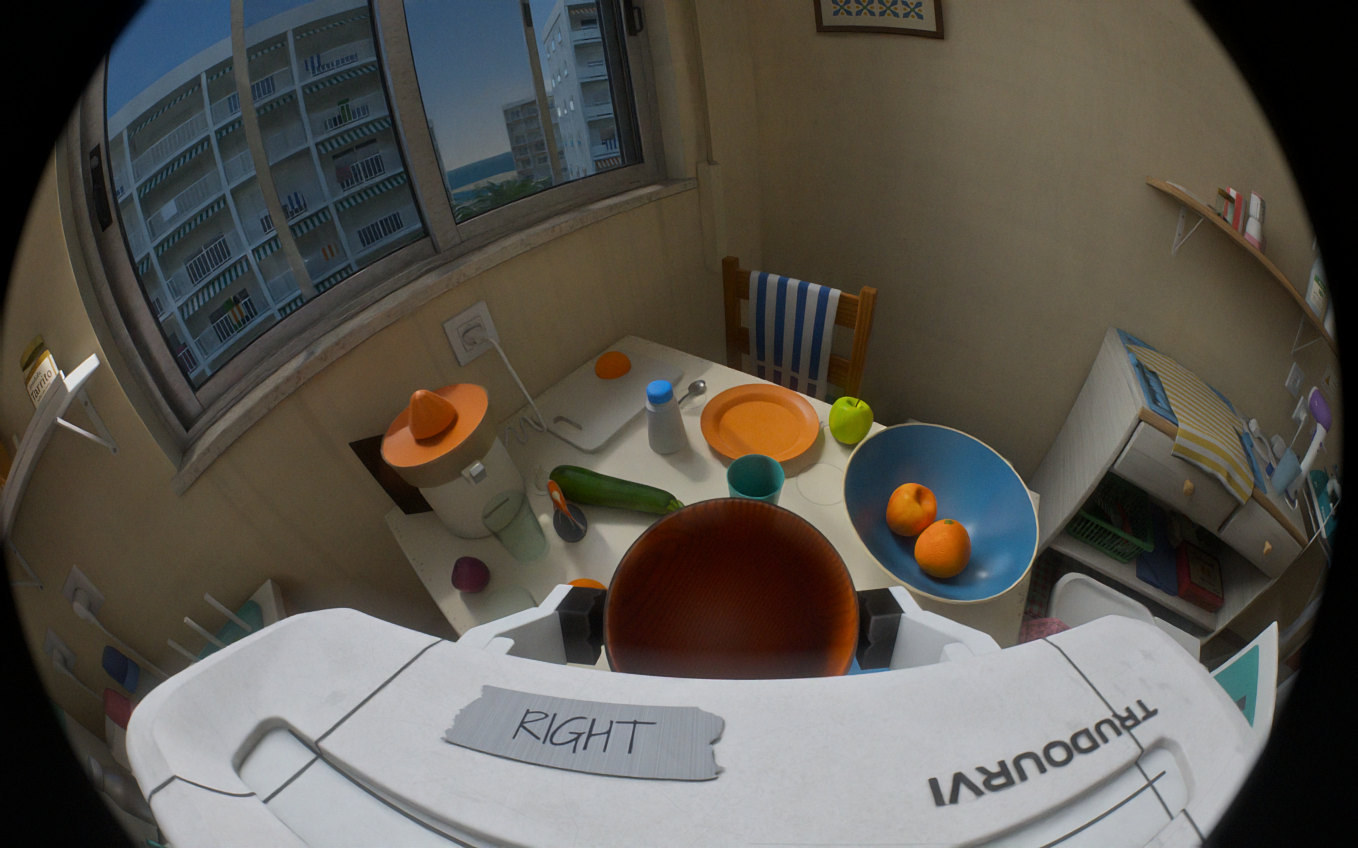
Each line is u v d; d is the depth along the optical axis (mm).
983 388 1013
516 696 55
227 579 371
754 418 670
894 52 613
